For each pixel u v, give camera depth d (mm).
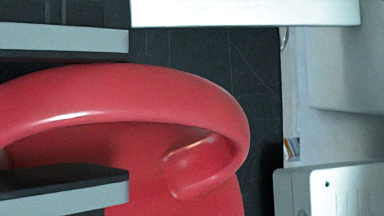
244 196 519
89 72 112
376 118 523
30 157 139
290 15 499
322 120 643
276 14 497
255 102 519
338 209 410
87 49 111
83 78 111
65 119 107
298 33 696
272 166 526
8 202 100
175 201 150
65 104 107
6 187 103
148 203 146
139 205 145
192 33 501
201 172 149
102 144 152
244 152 135
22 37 101
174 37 497
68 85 109
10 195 100
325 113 634
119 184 118
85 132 154
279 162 528
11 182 108
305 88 685
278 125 526
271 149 525
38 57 103
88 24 116
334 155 615
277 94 525
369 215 413
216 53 507
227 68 511
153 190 149
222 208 156
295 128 1277
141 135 162
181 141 166
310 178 408
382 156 514
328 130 628
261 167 523
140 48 489
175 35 497
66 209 109
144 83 113
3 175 116
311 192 407
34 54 103
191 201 152
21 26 100
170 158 154
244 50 515
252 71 517
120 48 117
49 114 107
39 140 145
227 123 123
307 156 688
